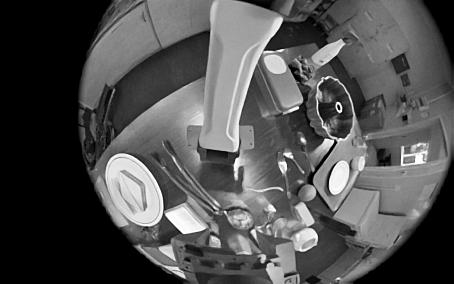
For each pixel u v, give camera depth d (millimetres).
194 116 305
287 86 352
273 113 385
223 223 248
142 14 345
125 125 652
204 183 270
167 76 1009
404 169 637
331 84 478
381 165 2672
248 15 74
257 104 390
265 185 337
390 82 1807
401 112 1322
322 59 522
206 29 1201
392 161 2246
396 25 818
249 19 77
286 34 1890
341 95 487
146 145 218
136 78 801
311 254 1030
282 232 303
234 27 79
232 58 96
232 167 315
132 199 104
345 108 491
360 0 1291
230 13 70
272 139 382
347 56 2222
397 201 590
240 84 115
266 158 360
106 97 335
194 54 1188
